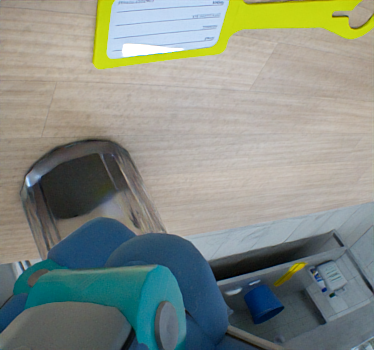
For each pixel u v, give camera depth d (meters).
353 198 0.596
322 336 2.737
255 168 0.411
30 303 0.050
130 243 0.067
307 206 0.539
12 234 0.325
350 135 0.449
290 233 3.200
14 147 0.263
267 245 3.170
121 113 0.283
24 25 0.206
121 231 0.105
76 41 0.228
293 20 0.283
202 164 0.368
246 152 0.384
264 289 3.102
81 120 0.272
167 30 0.245
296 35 0.299
